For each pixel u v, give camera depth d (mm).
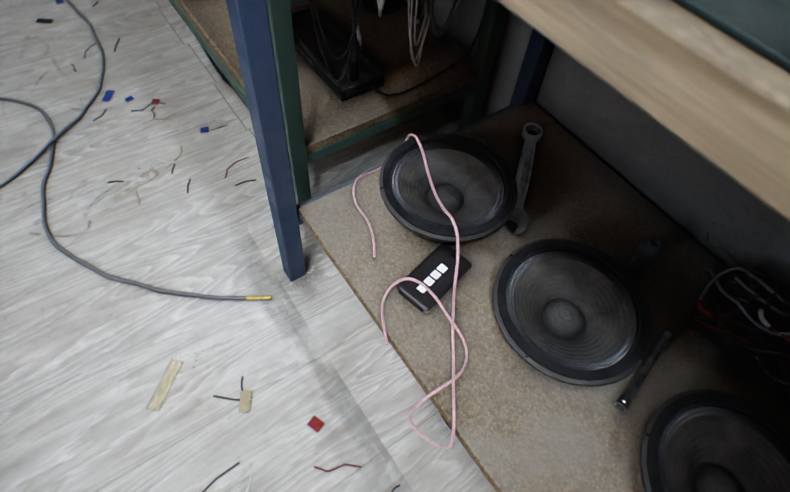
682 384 719
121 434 810
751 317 676
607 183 934
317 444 824
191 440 813
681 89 158
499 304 658
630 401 683
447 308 762
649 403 700
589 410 688
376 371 902
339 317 957
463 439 654
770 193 149
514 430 665
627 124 901
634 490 633
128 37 1393
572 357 639
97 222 1038
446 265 786
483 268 807
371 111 999
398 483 800
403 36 1151
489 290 785
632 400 700
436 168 821
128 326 915
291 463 805
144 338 905
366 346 928
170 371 874
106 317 922
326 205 856
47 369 860
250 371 885
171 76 1313
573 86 965
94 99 1239
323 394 872
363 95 1024
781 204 148
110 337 901
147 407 837
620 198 915
